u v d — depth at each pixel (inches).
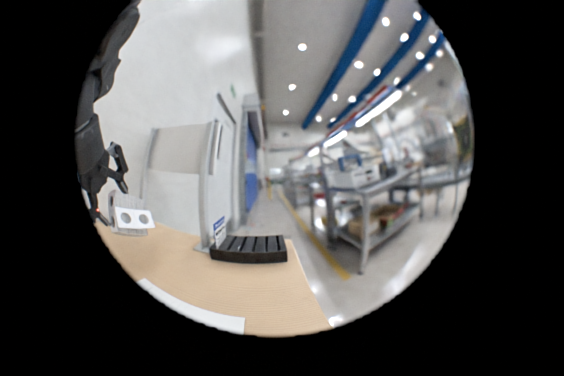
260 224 68.22
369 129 681.61
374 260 15.08
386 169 31.87
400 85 261.04
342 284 11.36
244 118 98.81
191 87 26.93
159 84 14.96
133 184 8.89
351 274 14.02
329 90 336.91
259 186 204.60
